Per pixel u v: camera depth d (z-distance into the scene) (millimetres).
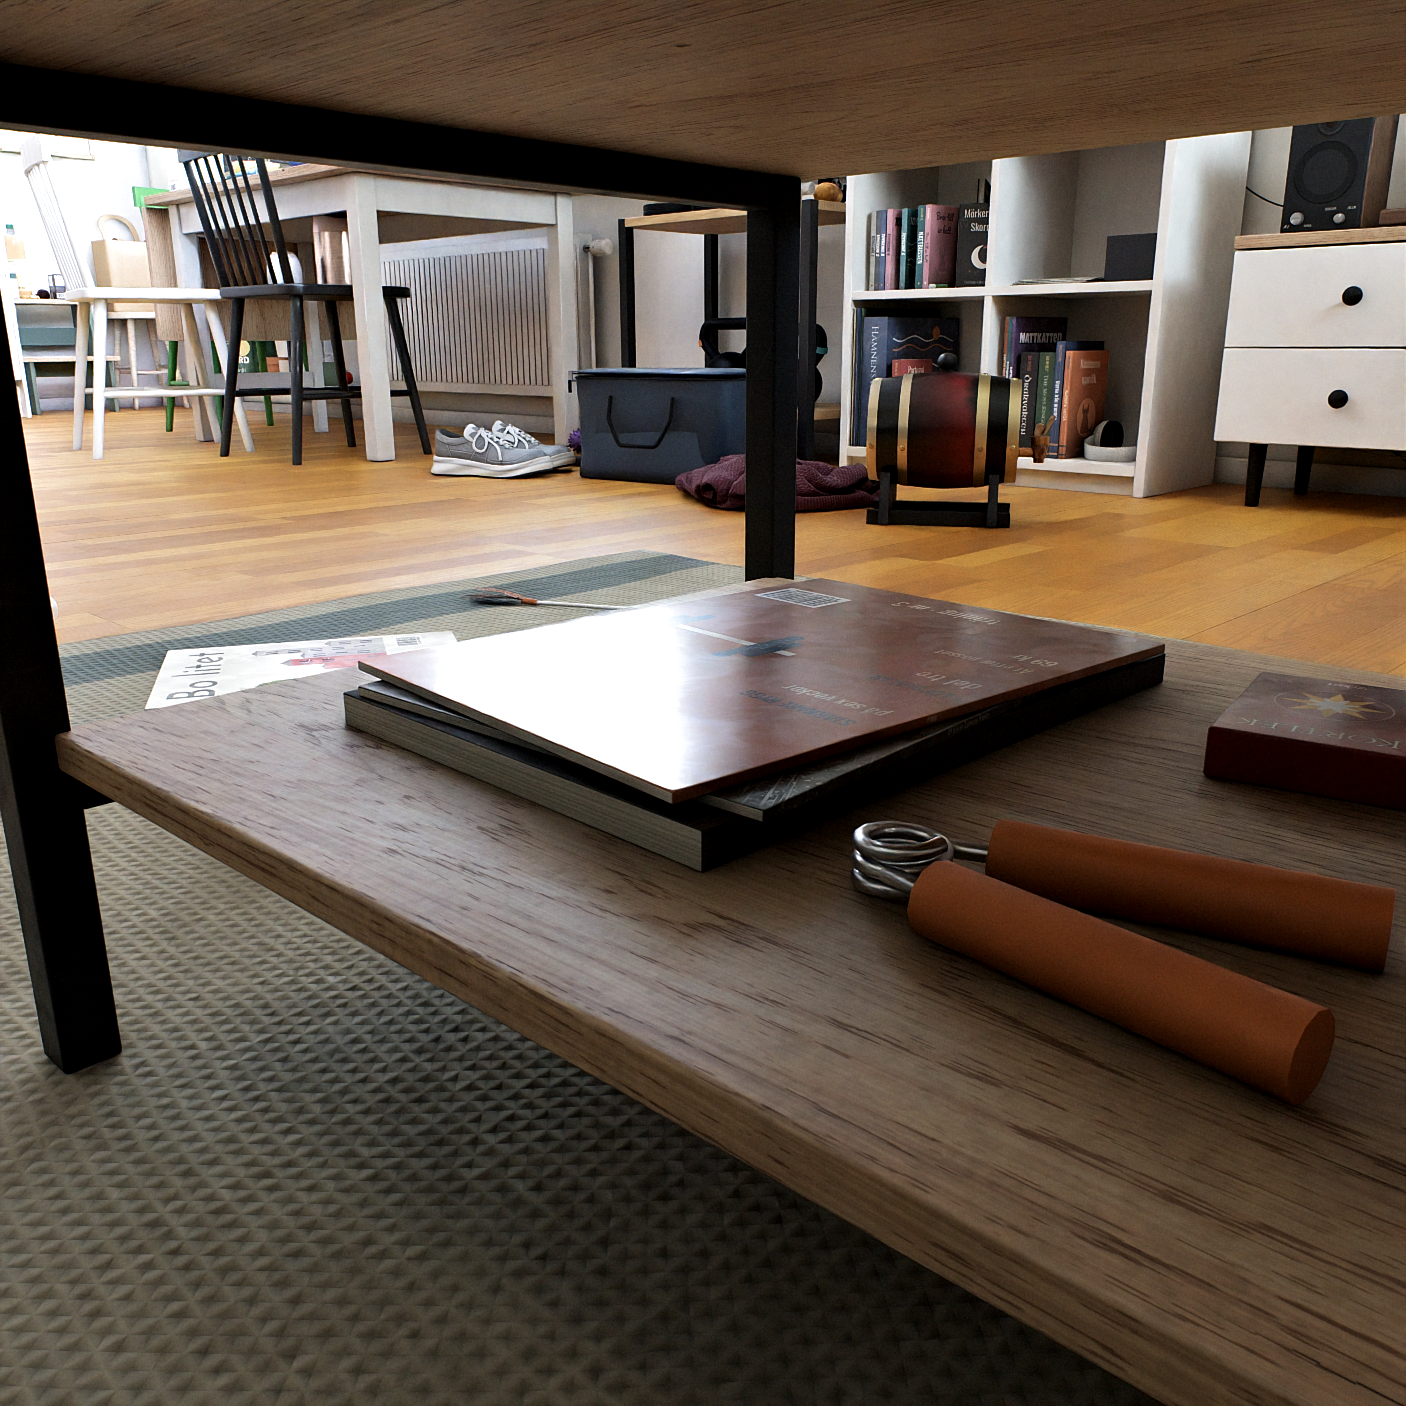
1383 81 483
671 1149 475
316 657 1196
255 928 656
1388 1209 221
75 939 516
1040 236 2680
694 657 517
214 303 3479
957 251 2988
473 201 3312
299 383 3161
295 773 448
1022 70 460
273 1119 495
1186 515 2208
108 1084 519
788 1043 275
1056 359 2553
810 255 2874
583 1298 401
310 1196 450
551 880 358
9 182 5586
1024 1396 363
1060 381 2557
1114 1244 213
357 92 495
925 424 2030
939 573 1670
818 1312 395
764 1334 387
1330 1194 225
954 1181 229
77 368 3611
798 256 770
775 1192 451
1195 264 2414
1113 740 481
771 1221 436
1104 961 275
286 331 4183
